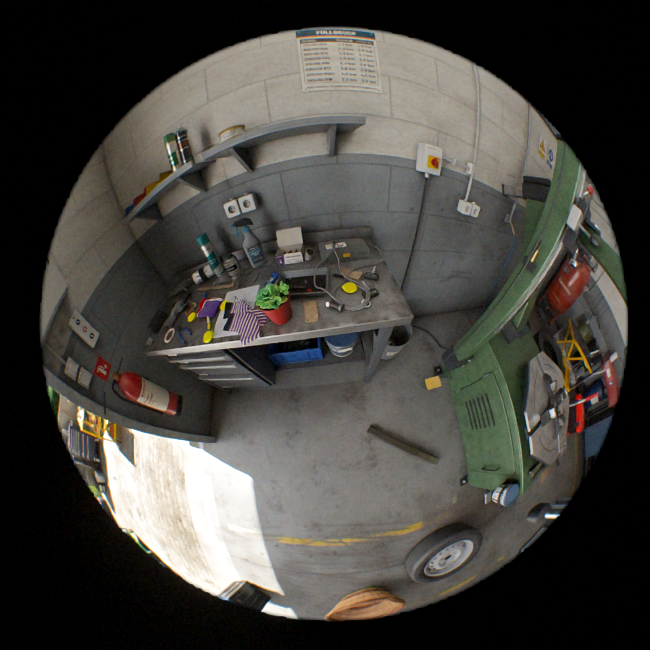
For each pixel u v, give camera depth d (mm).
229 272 695
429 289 1227
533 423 286
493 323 519
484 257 945
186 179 311
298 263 703
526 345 608
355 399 1155
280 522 584
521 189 287
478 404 719
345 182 582
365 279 609
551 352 761
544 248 193
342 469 861
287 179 538
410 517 552
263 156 424
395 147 429
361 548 422
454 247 891
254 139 277
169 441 853
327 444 975
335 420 1075
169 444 835
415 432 958
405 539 420
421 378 1190
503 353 619
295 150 431
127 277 431
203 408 1014
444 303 1404
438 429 936
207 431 958
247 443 969
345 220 746
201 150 290
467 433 775
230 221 636
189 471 723
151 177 243
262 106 217
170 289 840
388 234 826
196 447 885
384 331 635
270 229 728
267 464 881
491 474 421
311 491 765
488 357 675
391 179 567
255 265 709
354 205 681
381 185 596
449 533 300
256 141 309
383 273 625
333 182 578
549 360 414
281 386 1244
